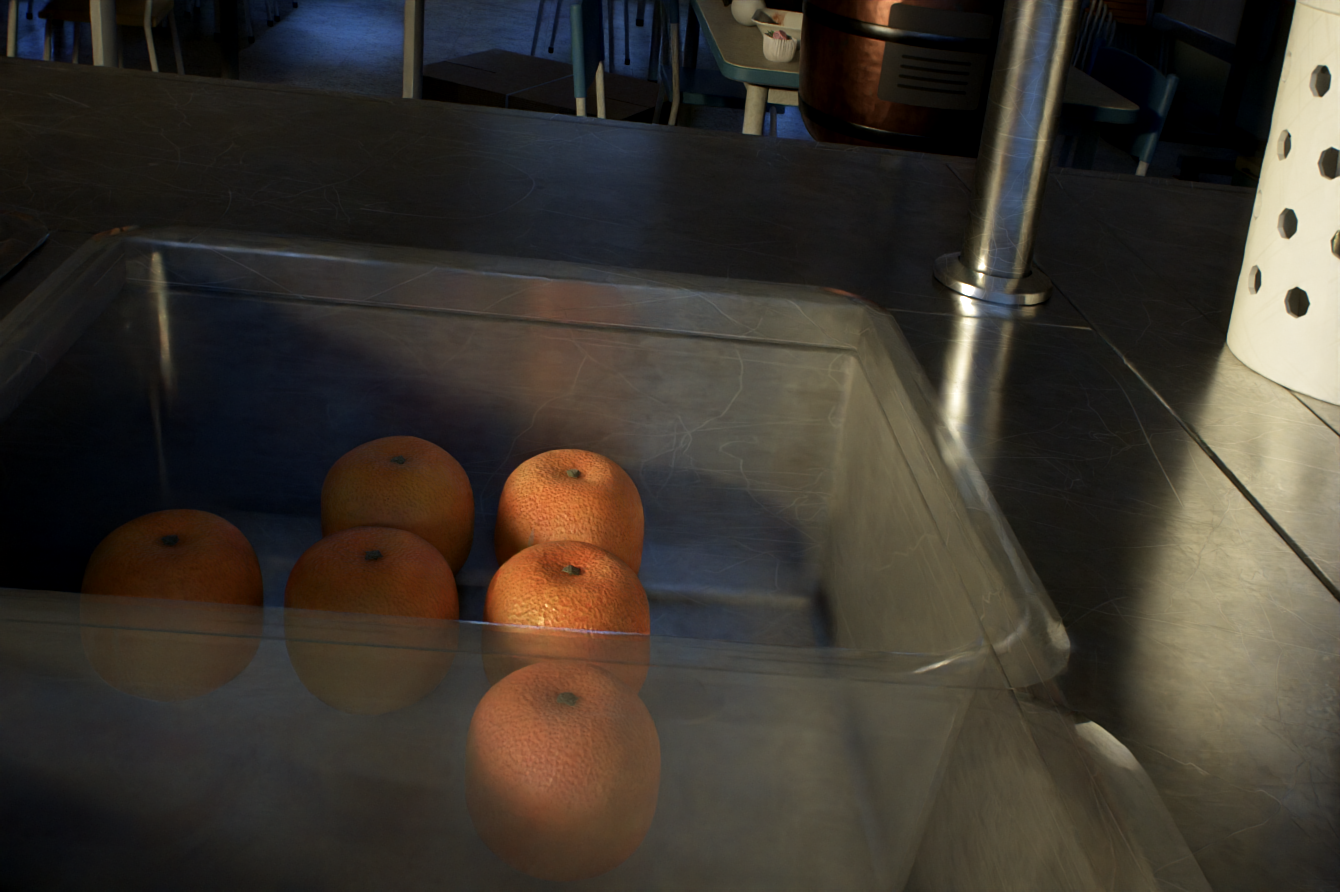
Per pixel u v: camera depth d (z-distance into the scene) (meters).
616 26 6.732
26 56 4.774
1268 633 0.357
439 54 5.620
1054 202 0.740
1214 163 4.831
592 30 2.693
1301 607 0.372
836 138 2.136
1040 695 0.333
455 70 4.838
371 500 0.486
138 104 0.704
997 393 0.484
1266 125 5.548
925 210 0.694
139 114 0.687
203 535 0.443
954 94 2.045
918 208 0.696
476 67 4.925
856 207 0.684
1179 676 0.334
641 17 6.802
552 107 4.526
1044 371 0.509
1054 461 0.438
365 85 4.966
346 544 0.447
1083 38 6.282
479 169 0.667
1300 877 0.273
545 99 4.587
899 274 0.594
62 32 5.184
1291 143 0.509
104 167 0.601
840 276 0.582
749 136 0.796
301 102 0.747
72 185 0.574
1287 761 0.308
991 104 0.566
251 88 0.764
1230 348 0.553
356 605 0.425
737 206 0.661
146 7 3.708
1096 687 0.325
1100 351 0.536
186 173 0.607
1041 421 0.466
